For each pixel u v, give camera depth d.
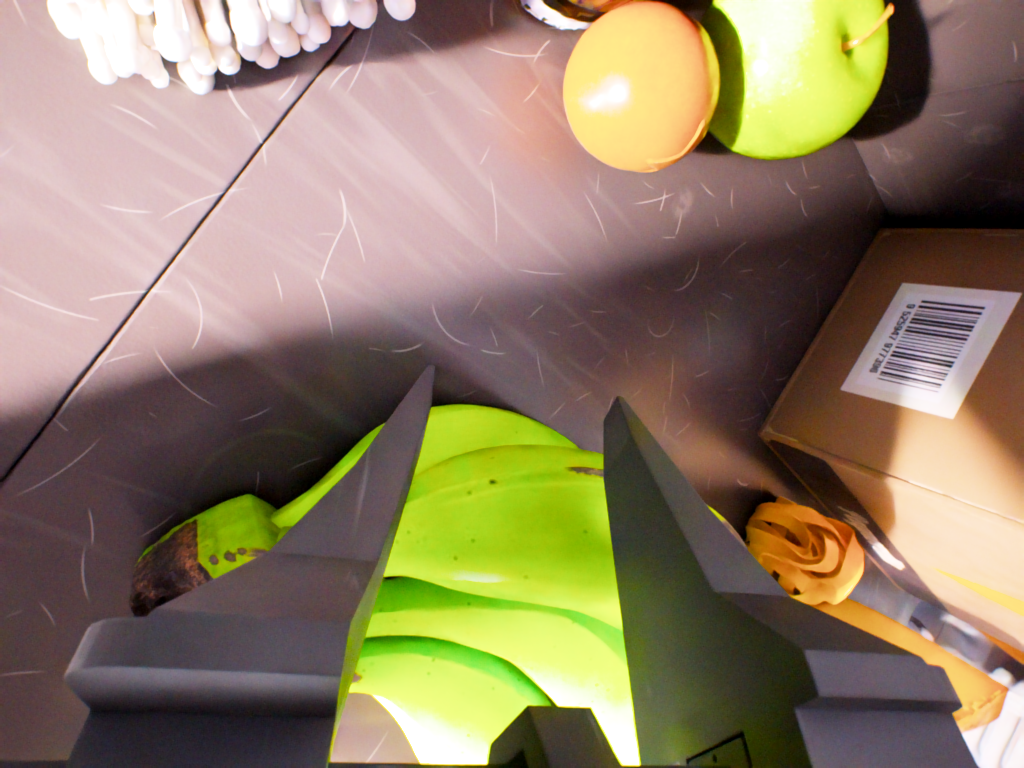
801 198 0.329
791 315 0.346
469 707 0.186
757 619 0.091
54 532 0.179
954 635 0.609
